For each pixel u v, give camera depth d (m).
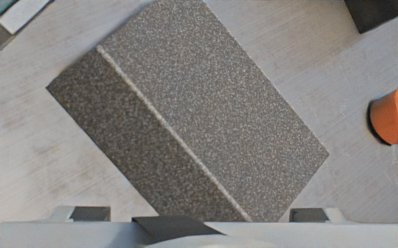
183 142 0.406
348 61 0.532
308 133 0.458
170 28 0.423
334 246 0.167
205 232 0.145
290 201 0.435
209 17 0.442
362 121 0.522
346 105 0.517
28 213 0.371
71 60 0.409
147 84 0.404
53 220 0.204
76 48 0.413
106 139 0.402
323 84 0.511
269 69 0.488
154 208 0.409
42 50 0.401
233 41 0.447
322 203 0.479
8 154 0.374
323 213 0.227
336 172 0.494
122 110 0.400
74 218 0.207
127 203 0.403
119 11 0.436
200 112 0.418
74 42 0.413
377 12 0.528
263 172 0.430
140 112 0.401
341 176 0.495
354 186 0.499
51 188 0.381
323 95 0.508
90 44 0.419
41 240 0.160
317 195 0.479
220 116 0.425
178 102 0.412
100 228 0.170
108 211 0.219
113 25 0.431
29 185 0.375
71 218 0.207
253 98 0.442
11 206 0.367
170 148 0.405
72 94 0.397
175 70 0.417
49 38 0.406
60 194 0.383
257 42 0.489
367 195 0.503
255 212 0.419
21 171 0.375
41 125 0.388
